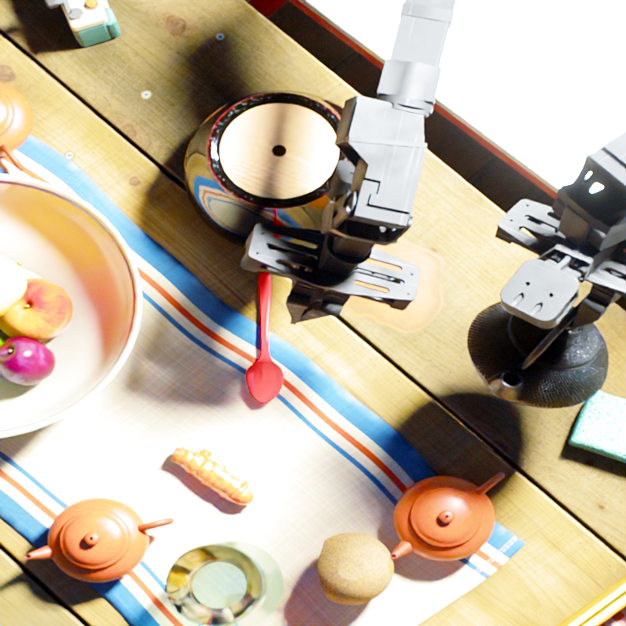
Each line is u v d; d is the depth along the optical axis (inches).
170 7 66.99
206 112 66.02
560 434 63.06
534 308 49.42
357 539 59.93
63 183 65.43
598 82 67.20
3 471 63.05
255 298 64.38
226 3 66.98
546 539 62.23
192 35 66.72
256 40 66.63
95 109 66.25
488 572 61.95
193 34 66.73
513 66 67.41
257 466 62.96
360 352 63.86
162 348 63.98
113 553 60.06
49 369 61.67
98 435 63.31
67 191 65.36
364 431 63.15
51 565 62.33
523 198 95.92
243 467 62.96
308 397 63.46
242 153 60.94
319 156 60.87
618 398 62.19
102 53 66.62
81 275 63.63
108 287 63.09
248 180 60.72
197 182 62.26
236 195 60.47
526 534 62.28
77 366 62.75
